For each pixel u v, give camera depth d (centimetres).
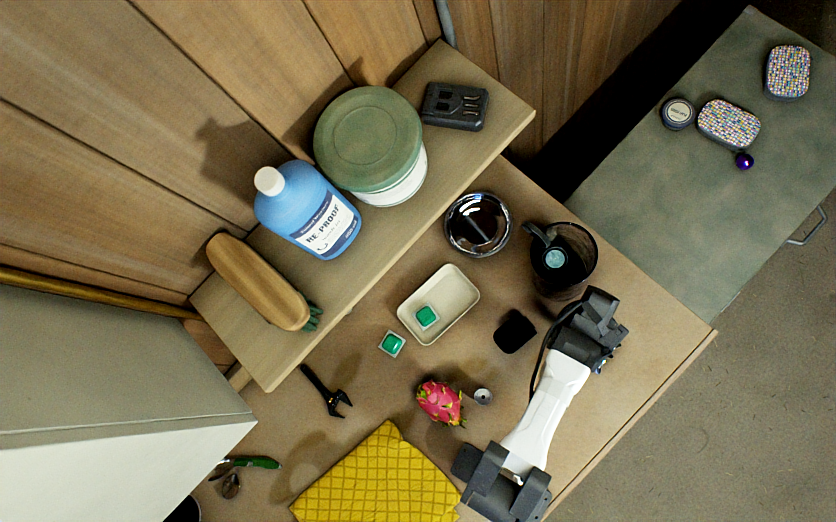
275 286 81.6
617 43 166.1
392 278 129.9
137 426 61.6
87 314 72.2
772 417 185.1
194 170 73.7
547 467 113.7
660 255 153.0
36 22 47.2
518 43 117.9
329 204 75.3
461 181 87.2
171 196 73.8
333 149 79.9
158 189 71.2
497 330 116.5
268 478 125.2
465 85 90.8
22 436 47.6
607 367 115.7
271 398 129.4
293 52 72.1
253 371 87.2
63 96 53.5
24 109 51.6
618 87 201.3
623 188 159.3
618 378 114.8
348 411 124.9
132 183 67.3
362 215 89.4
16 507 52.1
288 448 125.9
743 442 185.2
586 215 159.8
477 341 122.6
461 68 91.7
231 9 60.7
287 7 66.2
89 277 72.9
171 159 69.4
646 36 182.9
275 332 87.9
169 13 55.7
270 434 127.5
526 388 118.2
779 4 216.6
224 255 84.6
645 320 116.3
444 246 129.1
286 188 68.7
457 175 87.6
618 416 113.1
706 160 156.2
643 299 117.3
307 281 88.8
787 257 195.4
